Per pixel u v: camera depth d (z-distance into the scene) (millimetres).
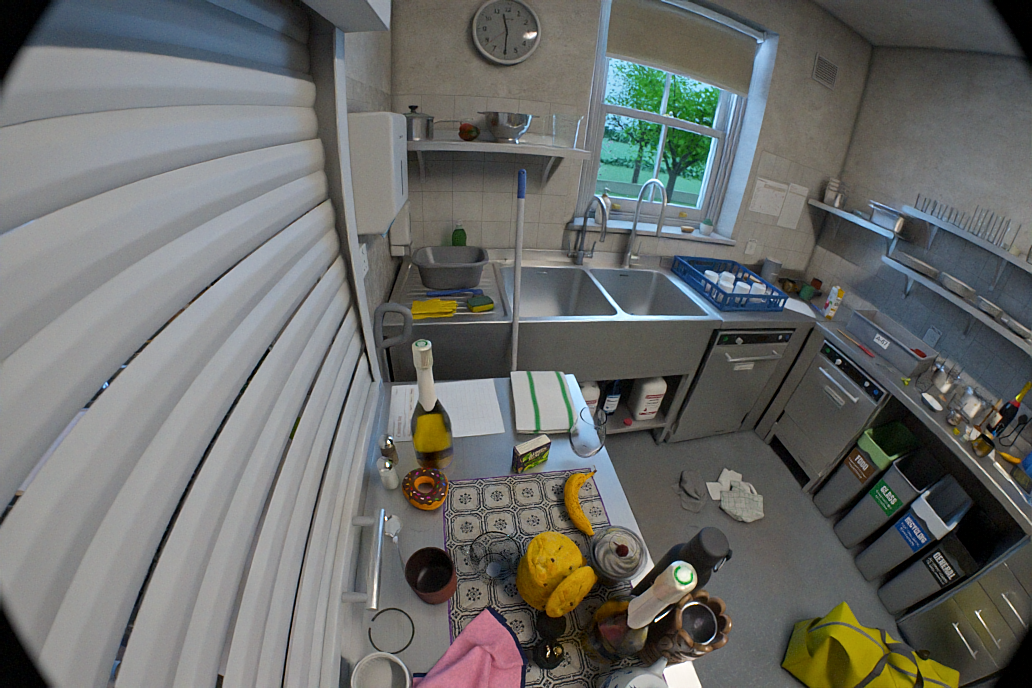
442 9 1123
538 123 1482
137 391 180
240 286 329
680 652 363
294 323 467
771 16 1224
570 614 516
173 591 169
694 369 1684
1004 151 747
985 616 548
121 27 122
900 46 1109
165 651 139
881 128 1430
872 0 874
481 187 1618
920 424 1374
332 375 592
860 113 1545
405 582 539
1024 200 708
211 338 277
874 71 1345
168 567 174
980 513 869
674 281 1831
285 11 350
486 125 1452
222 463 270
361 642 439
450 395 958
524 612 516
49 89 83
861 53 1319
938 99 1014
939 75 955
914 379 1228
